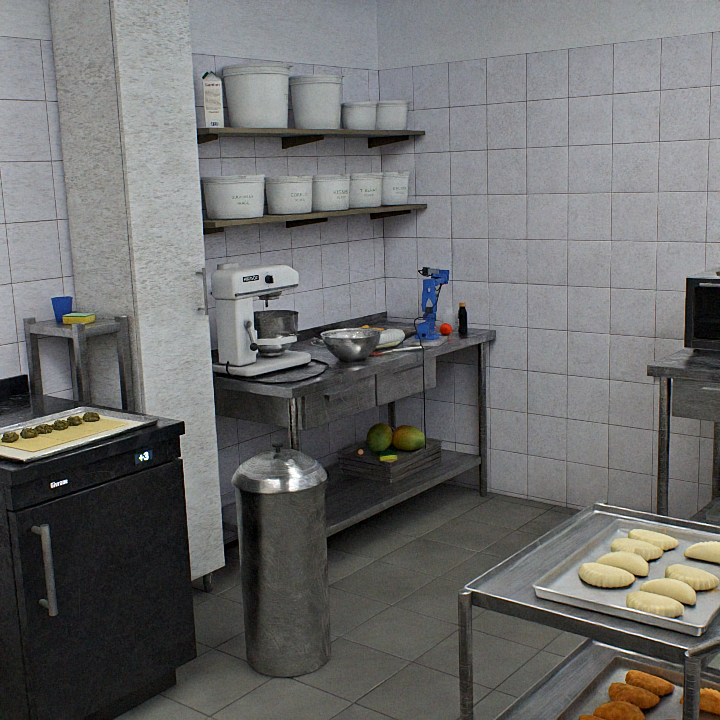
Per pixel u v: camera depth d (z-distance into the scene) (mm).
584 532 2082
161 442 2835
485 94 4411
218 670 3141
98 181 3292
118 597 2752
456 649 3220
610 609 1689
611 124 4074
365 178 4383
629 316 4169
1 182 3243
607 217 4154
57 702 2621
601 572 1809
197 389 3524
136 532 2781
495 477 4731
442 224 4671
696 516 3775
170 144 3327
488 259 4550
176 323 3419
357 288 4771
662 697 2018
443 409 4852
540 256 4380
